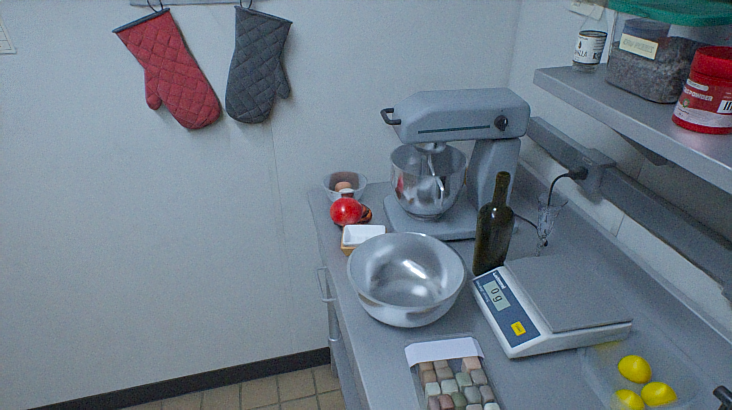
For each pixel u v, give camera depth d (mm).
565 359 977
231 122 1395
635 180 1081
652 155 970
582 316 973
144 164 1398
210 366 1908
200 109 1310
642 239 1091
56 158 1328
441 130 1171
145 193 1447
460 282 1068
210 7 1222
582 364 967
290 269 1746
